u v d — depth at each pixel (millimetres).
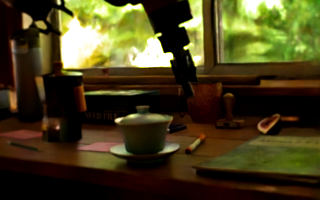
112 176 851
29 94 1475
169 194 784
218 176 776
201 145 1017
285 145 898
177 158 913
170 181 781
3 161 1021
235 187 716
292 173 711
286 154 828
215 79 1384
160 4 1257
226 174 770
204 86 1276
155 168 847
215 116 1289
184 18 1260
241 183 731
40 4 1595
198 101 1279
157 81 1508
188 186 762
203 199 748
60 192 1516
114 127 1306
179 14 1261
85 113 1399
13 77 1849
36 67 1480
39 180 1453
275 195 680
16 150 1069
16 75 1481
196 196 755
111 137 1163
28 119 1481
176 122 1339
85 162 920
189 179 767
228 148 975
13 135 1249
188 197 764
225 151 950
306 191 676
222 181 747
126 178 833
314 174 698
